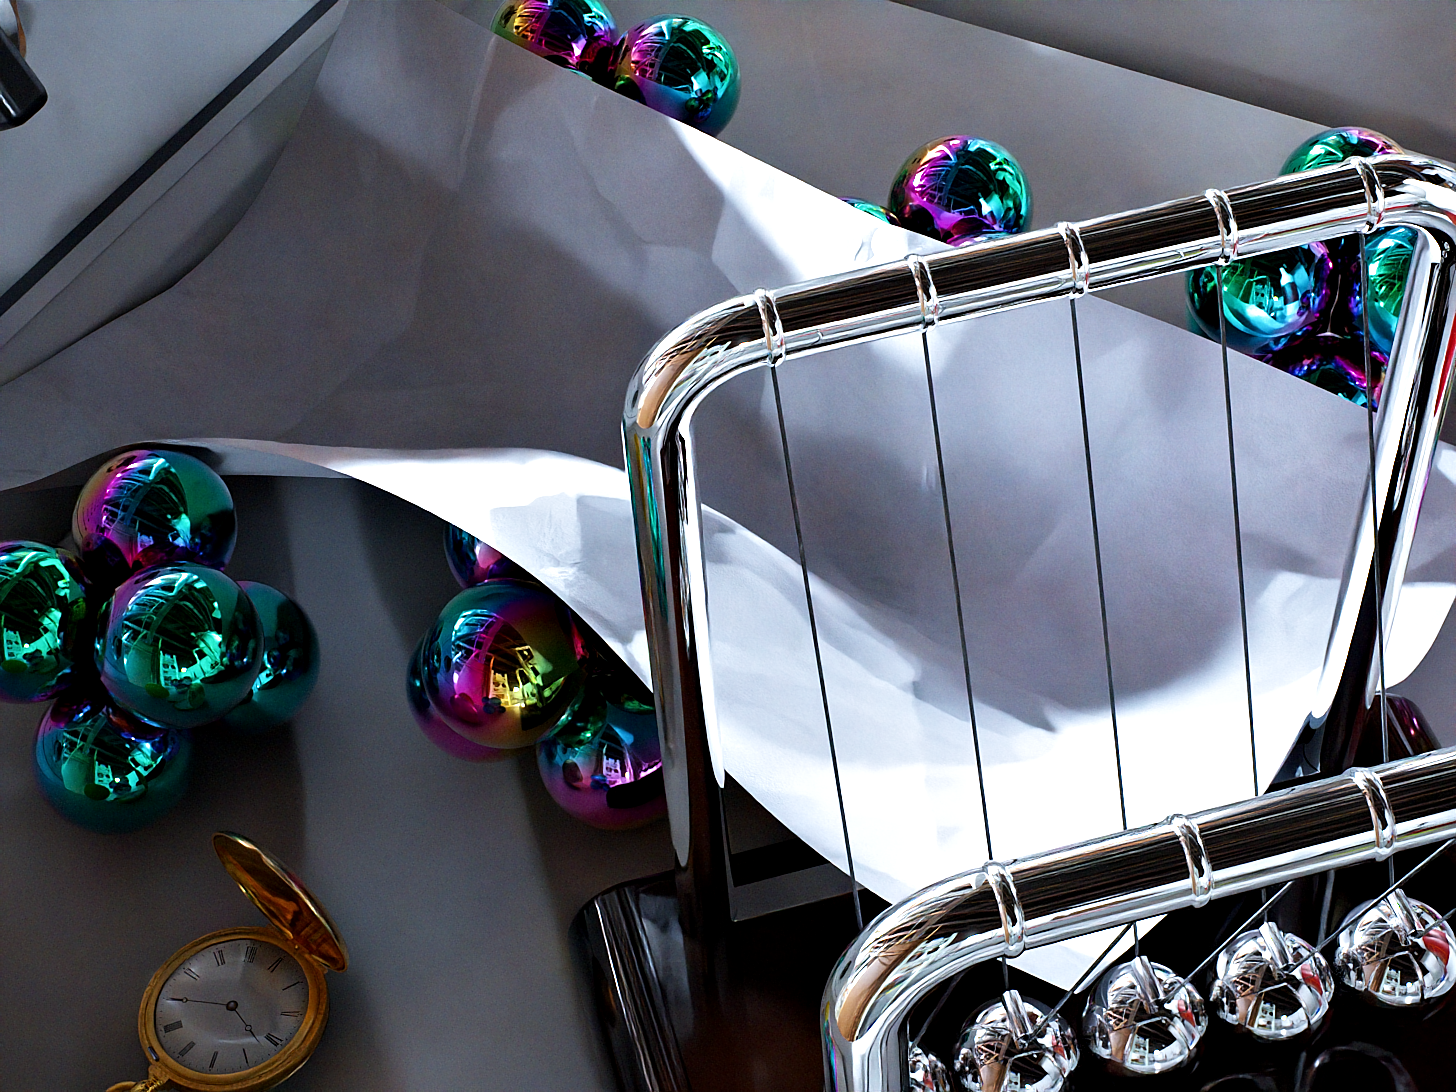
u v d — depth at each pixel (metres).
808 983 0.464
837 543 0.567
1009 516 0.557
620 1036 0.462
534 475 0.501
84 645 0.501
